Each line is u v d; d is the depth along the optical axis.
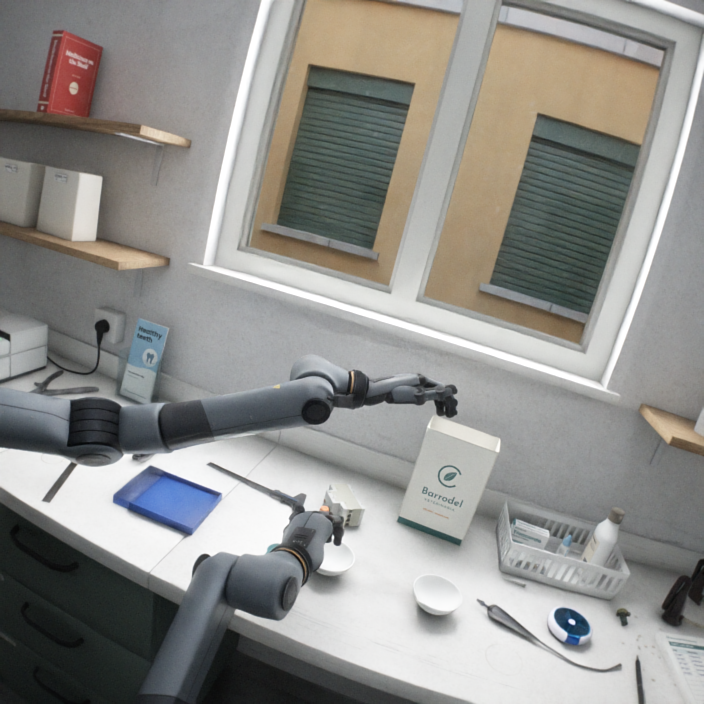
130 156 1.165
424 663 0.673
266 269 1.200
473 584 0.879
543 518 1.057
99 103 1.154
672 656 0.739
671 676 0.706
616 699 0.649
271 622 0.684
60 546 0.783
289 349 1.173
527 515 1.063
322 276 1.169
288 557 0.598
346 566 0.823
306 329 1.150
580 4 0.887
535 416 1.063
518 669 0.691
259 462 1.119
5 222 1.143
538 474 1.090
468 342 1.094
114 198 1.203
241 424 0.692
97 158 1.191
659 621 0.855
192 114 1.100
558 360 1.076
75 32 1.126
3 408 0.565
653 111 0.917
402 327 1.068
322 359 0.786
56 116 0.973
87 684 0.886
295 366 0.775
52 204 1.103
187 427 0.684
